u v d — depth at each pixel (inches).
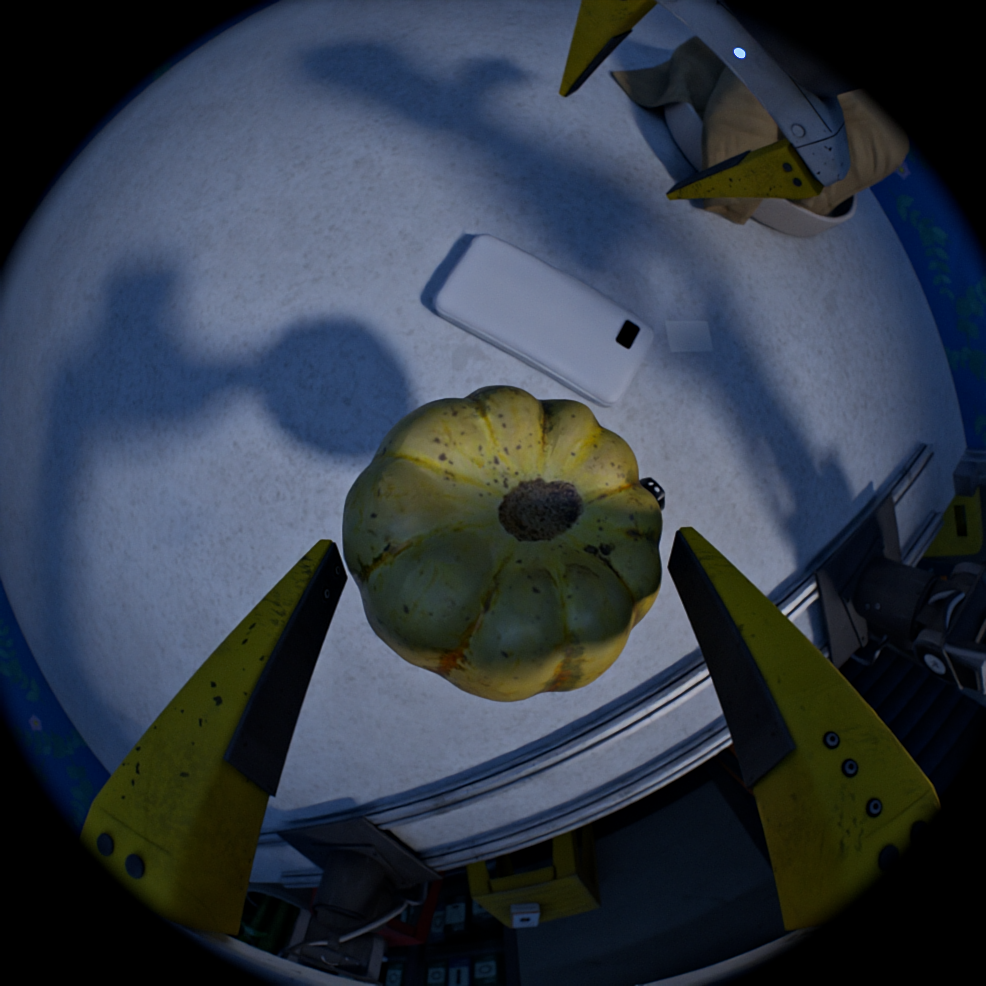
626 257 10.58
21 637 10.93
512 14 8.89
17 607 11.00
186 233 9.79
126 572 11.07
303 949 5.91
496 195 10.24
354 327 10.58
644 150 10.10
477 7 8.75
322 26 8.48
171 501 10.88
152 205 9.43
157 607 11.26
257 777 2.03
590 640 3.35
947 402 11.52
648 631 11.86
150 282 9.92
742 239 10.55
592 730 11.85
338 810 12.44
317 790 12.29
